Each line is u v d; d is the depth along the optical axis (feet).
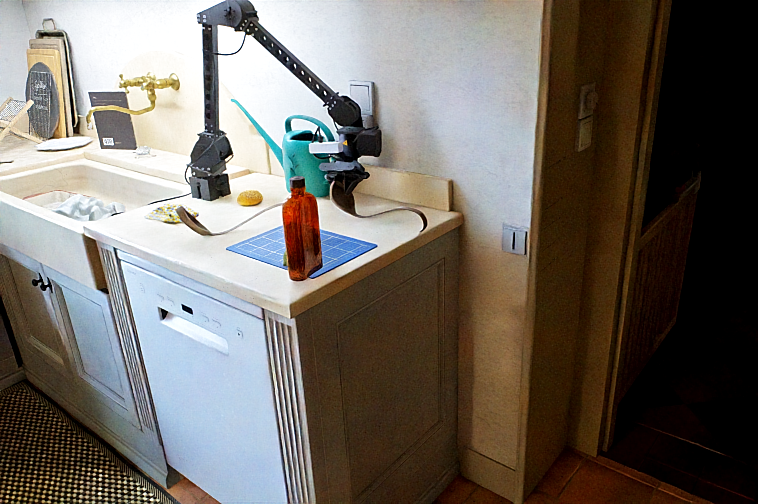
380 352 4.942
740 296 9.852
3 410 7.844
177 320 5.261
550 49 4.365
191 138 7.467
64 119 8.954
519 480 5.959
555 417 6.302
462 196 5.318
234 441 5.194
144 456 6.677
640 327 7.363
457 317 5.768
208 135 5.751
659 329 8.269
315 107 6.089
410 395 5.469
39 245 6.283
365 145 5.384
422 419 5.742
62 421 7.584
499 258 5.288
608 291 5.886
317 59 5.858
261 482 5.130
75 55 8.795
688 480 6.279
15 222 6.509
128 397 6.364
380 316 4.831
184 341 5.163
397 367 5.195
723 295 9.906
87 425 7.477
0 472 6.792
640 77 5.062
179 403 5.649
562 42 4.495
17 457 7.008
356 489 5.108
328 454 4.627
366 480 5.201
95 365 6.813
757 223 12.016
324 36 5.706
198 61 7.033
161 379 5.727
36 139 8.713
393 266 4.758
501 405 5.841
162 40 7.340
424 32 5.012
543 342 5.549
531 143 4.738
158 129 7.871
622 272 5.845
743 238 11.998
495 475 6.140
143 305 5.438
